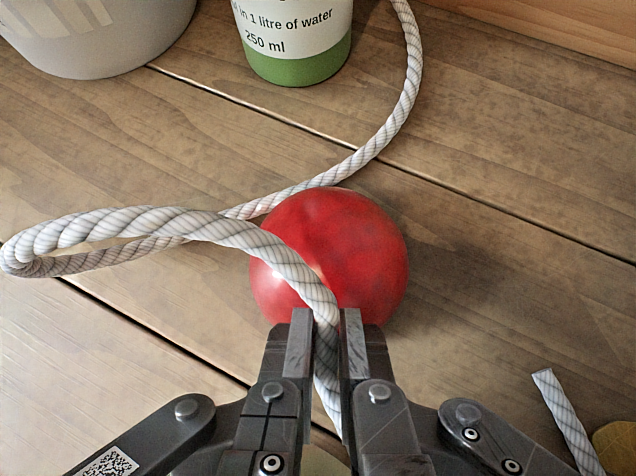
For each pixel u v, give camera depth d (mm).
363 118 221
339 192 167
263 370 109
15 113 236
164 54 246
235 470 69
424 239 195
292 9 180
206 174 214
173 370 179
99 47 219
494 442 80
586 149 208
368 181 208
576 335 176
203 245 200
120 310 191
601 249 190
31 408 177
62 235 104
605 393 167
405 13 237
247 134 222
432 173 207
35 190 216
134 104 233
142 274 196
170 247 194
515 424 165
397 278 161
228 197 209
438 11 246
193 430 84
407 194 204
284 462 71
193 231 106
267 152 217
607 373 170
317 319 125
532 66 228
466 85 226
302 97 229
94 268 171
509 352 175
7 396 179
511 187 202
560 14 216
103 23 207
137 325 189
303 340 115
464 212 199
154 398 176
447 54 234
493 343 176
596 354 173
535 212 197
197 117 228
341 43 214
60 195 214
